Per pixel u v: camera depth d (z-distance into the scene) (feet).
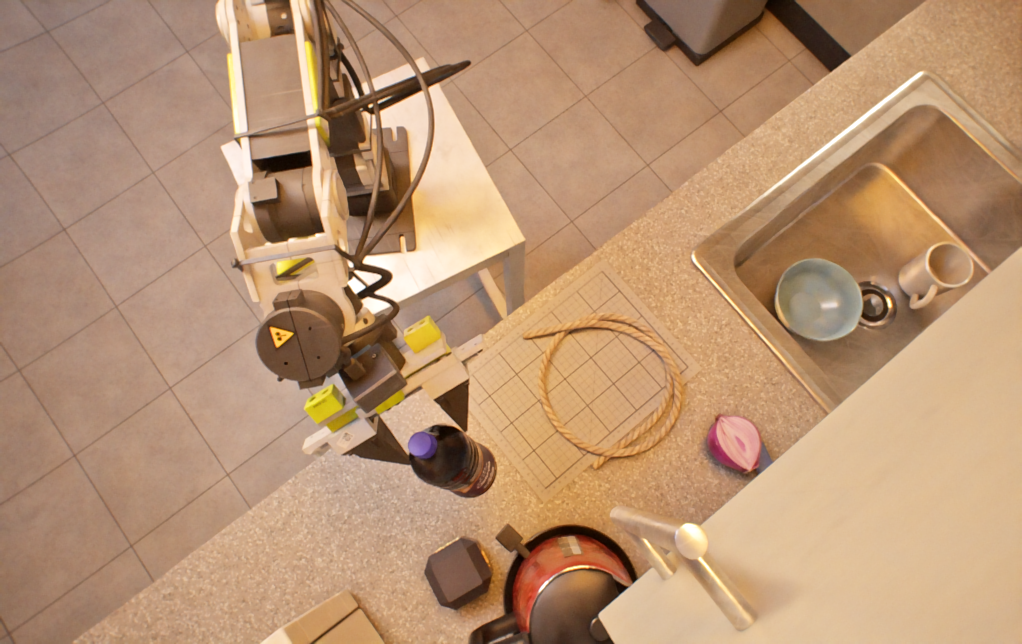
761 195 3.426
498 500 3.045
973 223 3.837
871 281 3.907
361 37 7.028
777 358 3.221
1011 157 3.492
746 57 7.042
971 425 0.829
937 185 3.879
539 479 3.060
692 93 6.929
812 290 3.859
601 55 7.020
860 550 0.744
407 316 6.313
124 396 6.091
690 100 6.909
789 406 3.169
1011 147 3.500
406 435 3.108
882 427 1.076
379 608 2.928
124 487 5.900
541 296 3.280
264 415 6.071
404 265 3.358
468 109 6.845
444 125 3.548
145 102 6.809
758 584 0.869
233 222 1.728
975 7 3.715
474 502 3.041
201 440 6.009
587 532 2.959
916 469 0.831
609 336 3.227
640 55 7.028
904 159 3.958
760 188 3.436
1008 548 0.561
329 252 1.759
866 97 3.574
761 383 3.193
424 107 3.572
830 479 1.034
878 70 3.615
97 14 7.041
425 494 3.046
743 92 6.941
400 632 2.906
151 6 7.079
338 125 2.632
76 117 6.755
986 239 3.832
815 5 6.659
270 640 2.085
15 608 5.667
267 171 1.847
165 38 6.991
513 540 2.877
